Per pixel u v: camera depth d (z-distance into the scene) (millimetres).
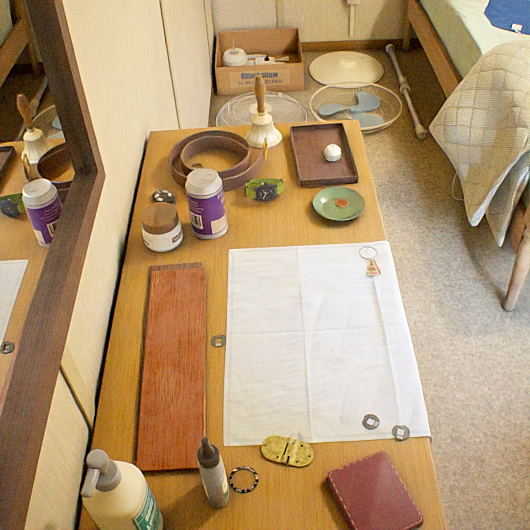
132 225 1207
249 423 890
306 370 950
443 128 2182
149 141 1408
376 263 1093
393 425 875
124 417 906
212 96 3096
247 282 1085
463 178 2149
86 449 885
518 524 1568
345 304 1039
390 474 808
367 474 810
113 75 1149
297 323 1015
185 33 2201
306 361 962
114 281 1107
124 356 986
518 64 1944
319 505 797
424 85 3168
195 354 971
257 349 983
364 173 1285
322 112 3018
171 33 1874
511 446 1736
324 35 3415
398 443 855
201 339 992
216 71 3083
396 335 985
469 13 2419
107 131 1097
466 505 1621
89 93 989
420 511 782
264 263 1115
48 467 731
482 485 1658
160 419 891
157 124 1595
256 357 972
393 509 773
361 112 2993
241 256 1130
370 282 1070
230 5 3279
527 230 1846
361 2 3276
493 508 1608
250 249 1142
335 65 3274
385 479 803
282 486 819
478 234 2366
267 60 3202
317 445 860
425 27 2900
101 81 1063
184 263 1120
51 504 728
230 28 3376
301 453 850
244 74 3099
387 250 1120
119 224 1162
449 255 2294
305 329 1006
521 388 1872
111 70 1134
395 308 1022
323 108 3043
